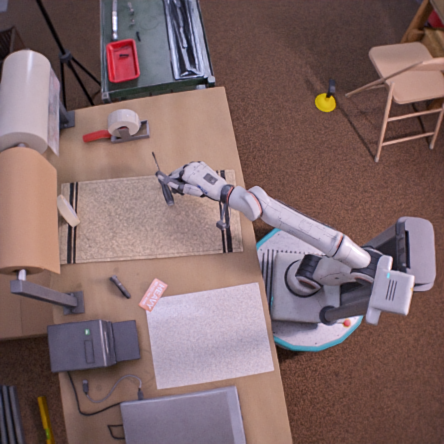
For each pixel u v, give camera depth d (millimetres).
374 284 953
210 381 1127
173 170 1328
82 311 1178
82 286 1207
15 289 815
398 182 2285
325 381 1943
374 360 1975
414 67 1675
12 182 865
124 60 1502
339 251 1104
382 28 2666
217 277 1223
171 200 1264
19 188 866
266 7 2692
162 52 1517
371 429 1863
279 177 2280
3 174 875
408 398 1910
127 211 1278
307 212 2218
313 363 1971
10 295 1855
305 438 1853
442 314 2047
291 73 2507
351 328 1775
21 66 952
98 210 1278
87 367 1007
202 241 1252
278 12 2679
